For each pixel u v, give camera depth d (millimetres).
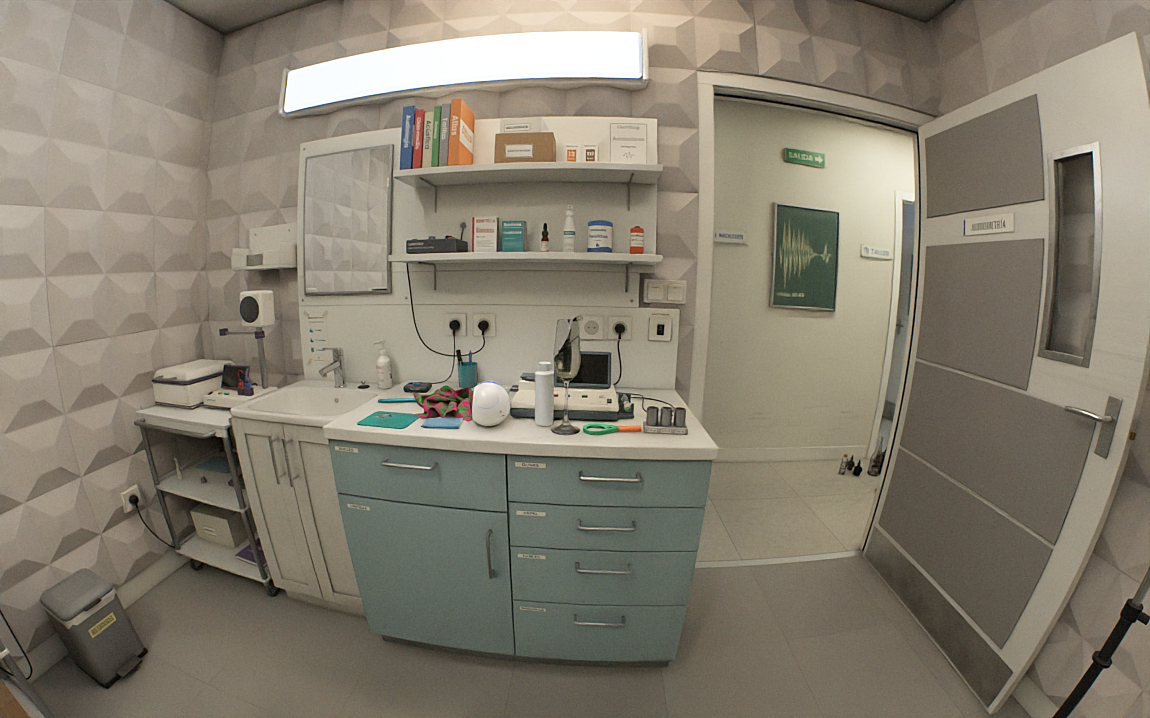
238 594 1315
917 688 895
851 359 2695
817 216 2514
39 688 542
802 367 2734
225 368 1394
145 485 1239
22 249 688
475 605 1103
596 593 1065
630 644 1099
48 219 778
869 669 1031
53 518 790
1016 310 896
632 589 1056
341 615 1335
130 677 768
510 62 1267
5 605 542
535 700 1063
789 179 2493
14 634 543
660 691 1090
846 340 2673
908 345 1519
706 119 1359
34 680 553
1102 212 552
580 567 1050
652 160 1352
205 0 1074
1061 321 784
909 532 1347
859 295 2604
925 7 1066
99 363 1032
